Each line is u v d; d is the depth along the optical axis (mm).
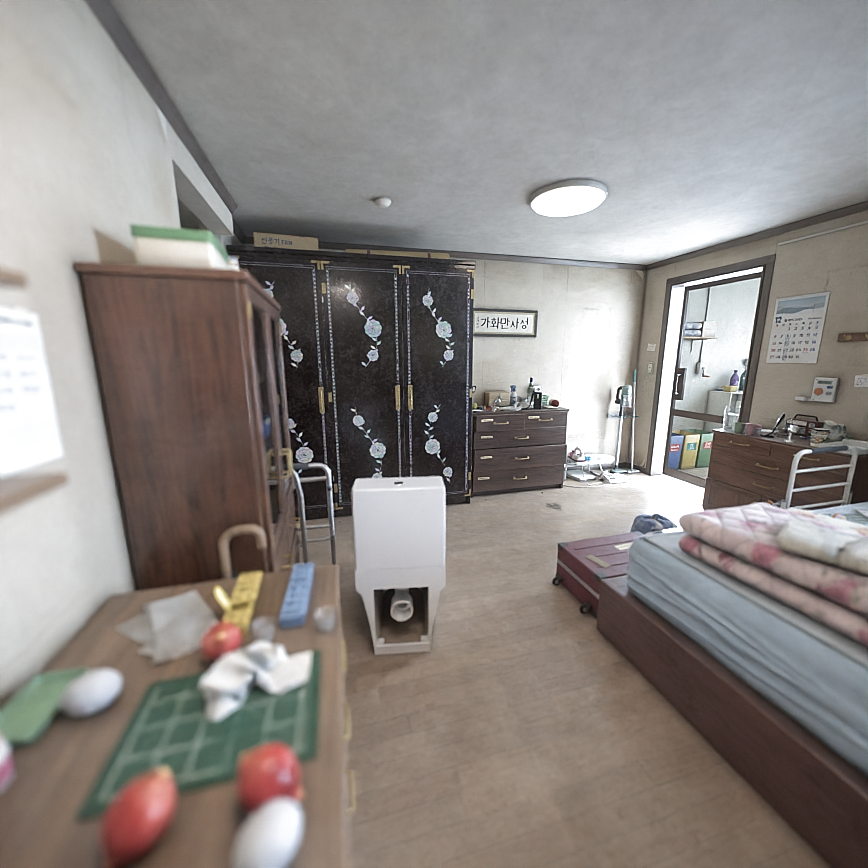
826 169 2029
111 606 915
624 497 3640
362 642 1802
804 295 2819
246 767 489
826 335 2713
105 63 1086
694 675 1365
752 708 1174
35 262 779
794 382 2917
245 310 1009
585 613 2000
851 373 2594
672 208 2558
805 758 1044
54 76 869
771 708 1161
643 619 1583
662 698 1502
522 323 3914
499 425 3494
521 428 3560
